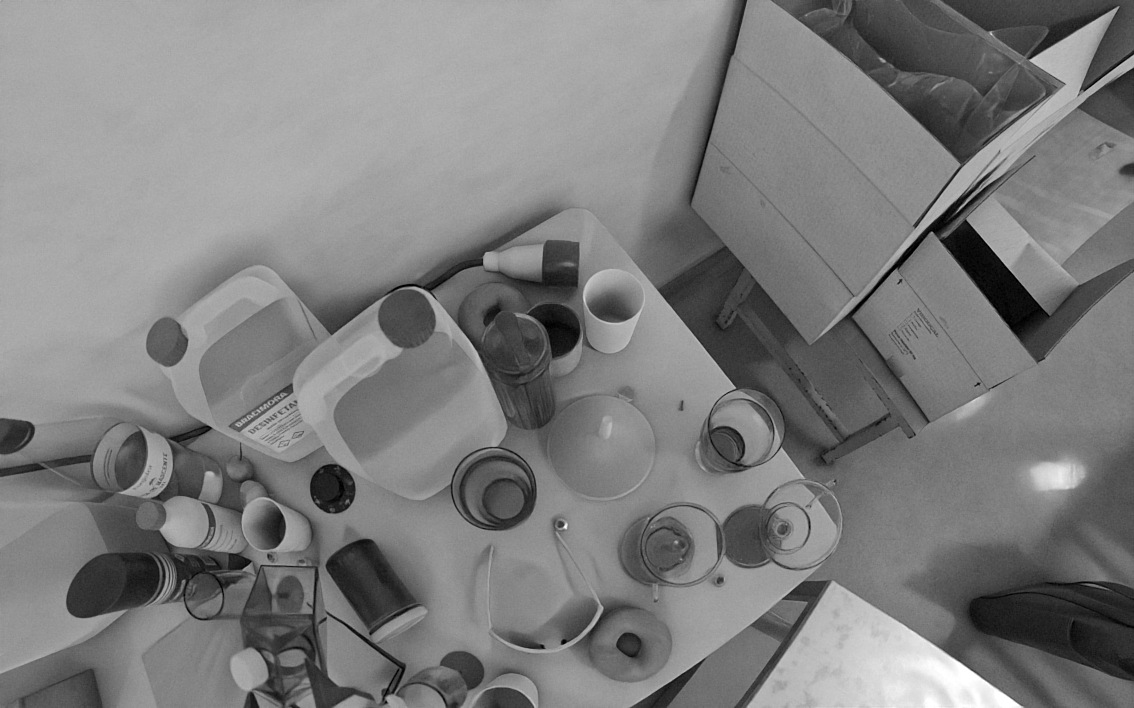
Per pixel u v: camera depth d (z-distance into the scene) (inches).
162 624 24.68
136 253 18.87
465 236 33.85
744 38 30.50
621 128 34.16
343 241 27.51
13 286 16.46
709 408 30.23
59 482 25.74
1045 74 25.27
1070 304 32.73
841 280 35.47
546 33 24.23
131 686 23.51
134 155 15.85
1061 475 55.86
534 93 27.27
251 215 22.10
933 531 54.08
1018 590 49.21
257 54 16.36
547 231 34.79
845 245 33.34
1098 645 37.84
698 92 35.58
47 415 21.70
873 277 32.40
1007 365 29.64
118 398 23.95
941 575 51.87
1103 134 53.66
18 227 15.16
